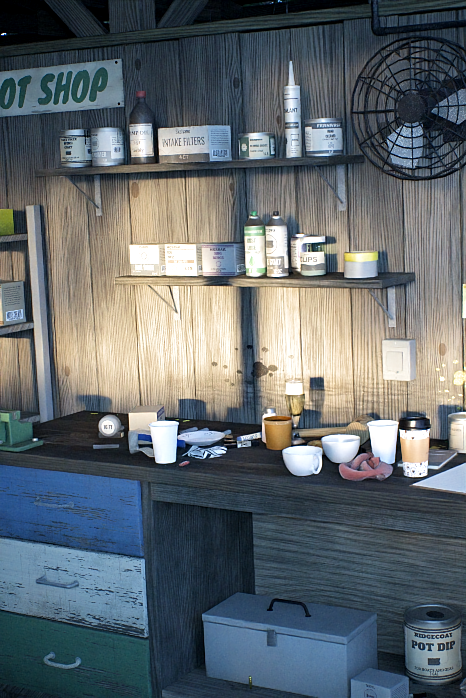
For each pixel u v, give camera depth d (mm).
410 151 3543
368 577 4044
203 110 4186
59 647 4000
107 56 4357
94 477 3824
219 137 4019
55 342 4667
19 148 4621
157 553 3785
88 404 4625
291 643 3744
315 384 4113
